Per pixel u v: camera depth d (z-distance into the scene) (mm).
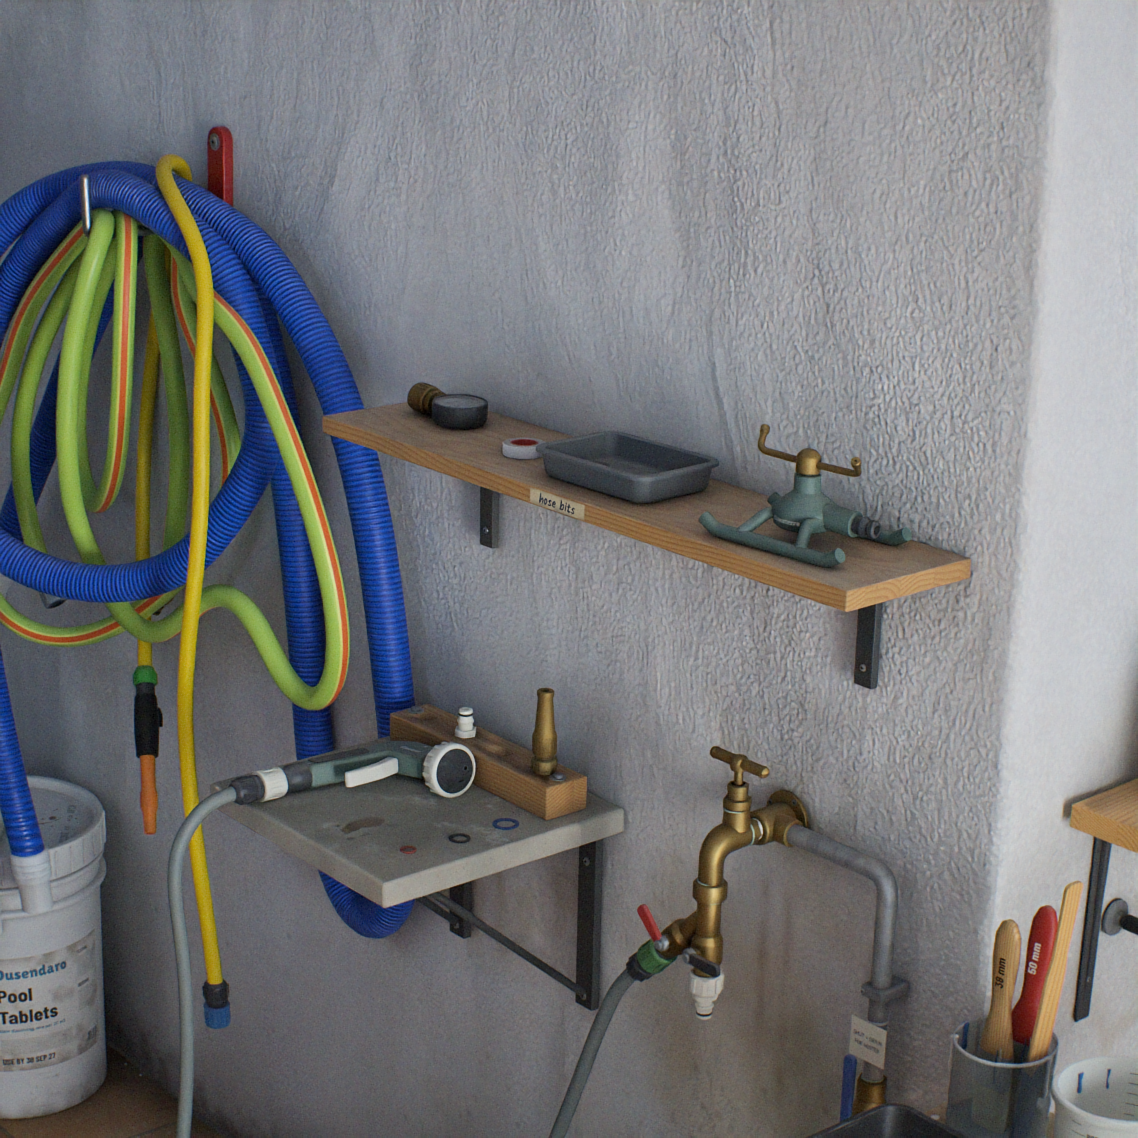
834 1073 2456
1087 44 2024
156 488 3357
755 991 2532
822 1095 2477
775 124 2284
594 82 2476
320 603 3042
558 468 2405
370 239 2841
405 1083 3118
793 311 2312
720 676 2489
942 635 2233
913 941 2334
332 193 2883
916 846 2310
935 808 2280
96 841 3540
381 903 2447
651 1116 2715
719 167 2355
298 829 2567
